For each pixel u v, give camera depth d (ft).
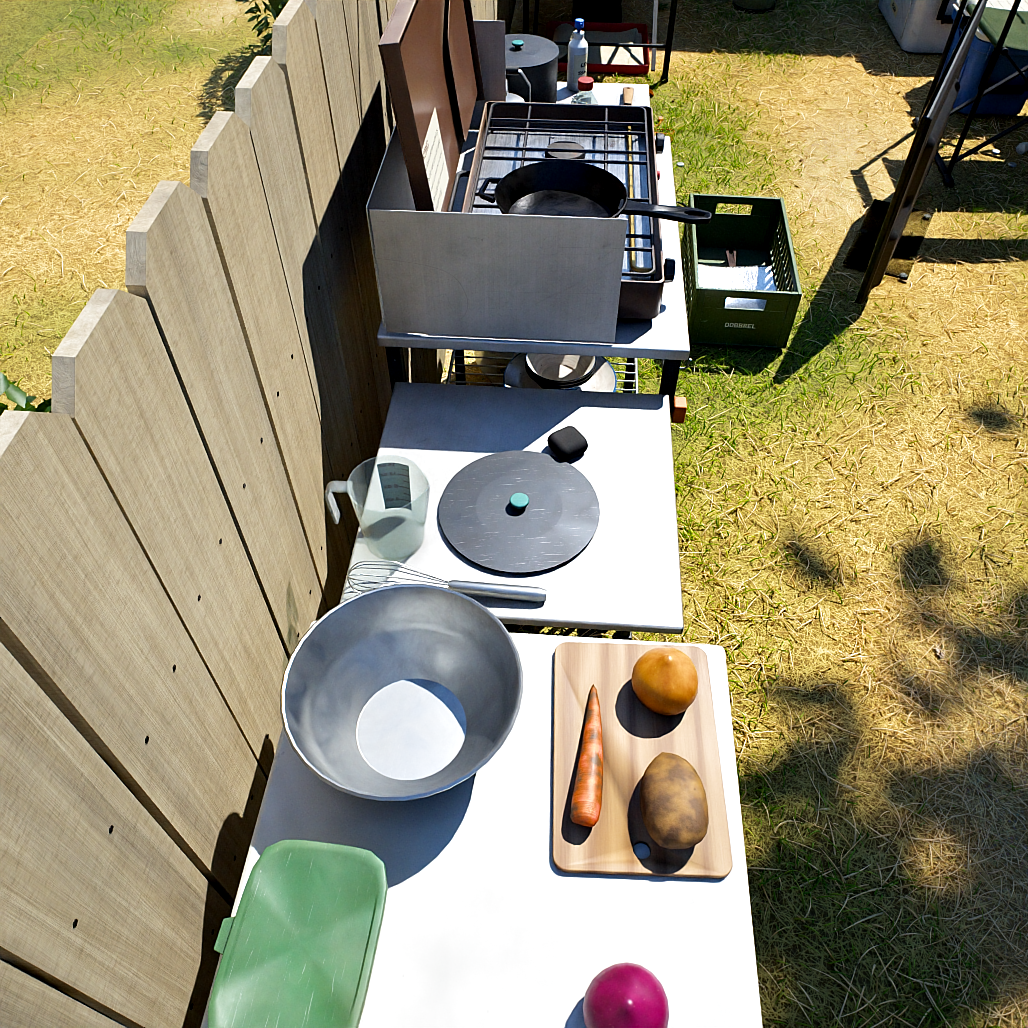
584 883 2.614
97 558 2.089
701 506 6.870
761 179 10.258
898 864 5.007
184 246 2.460
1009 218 9.691
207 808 2.864
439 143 4.128
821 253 9.246
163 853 2.558
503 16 11.788
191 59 12.607
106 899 2.233
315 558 4.001
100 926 2.210
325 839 2.703
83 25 13.469
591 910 2.563
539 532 3.602
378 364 5.099
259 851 2.679
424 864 2.652
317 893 2.379
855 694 5.777
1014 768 5.413
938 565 6.490
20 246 9.369
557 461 3.886
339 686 2.935
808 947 4.738
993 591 6.334
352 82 4.172
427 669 3.055
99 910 2.201
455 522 3.648
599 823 2.708
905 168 7.310
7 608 1.754
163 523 2.442
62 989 2.129
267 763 3.479
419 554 3.570
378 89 4.723
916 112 11.434
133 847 2.366
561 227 3.612
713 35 13.152
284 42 3.216
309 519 3.869
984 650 6.002
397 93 3.379
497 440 4.011
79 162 10.587
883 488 7.007
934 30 12.358
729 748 2.900
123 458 2.198
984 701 5.738
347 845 2.690
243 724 3.178
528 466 3.858
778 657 5.966
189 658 2.655
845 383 7.850
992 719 5.647
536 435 4.032
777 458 7.220
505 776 2.837
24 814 1.858
